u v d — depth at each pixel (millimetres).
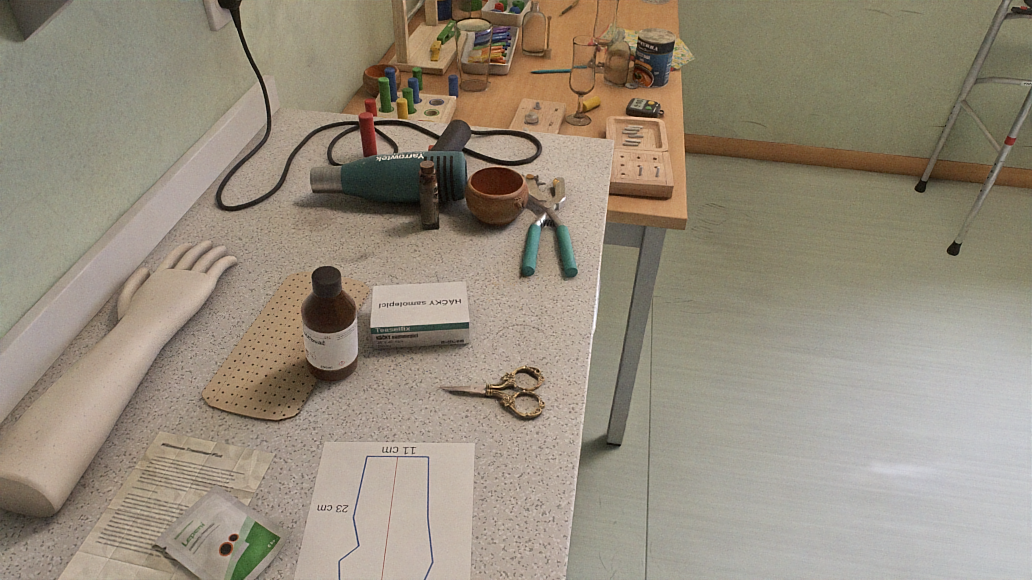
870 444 1799
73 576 587
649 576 1528
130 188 897
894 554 1570
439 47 1745
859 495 1685
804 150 2802
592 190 1046
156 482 659
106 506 639
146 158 921
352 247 935
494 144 1144
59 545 609
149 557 602
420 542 618
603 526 1618
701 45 2613
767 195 2667
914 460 1763
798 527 1620
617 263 2345
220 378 754
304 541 617
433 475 670
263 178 1060
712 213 2572
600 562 1551
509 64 1709
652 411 1874
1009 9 2344
